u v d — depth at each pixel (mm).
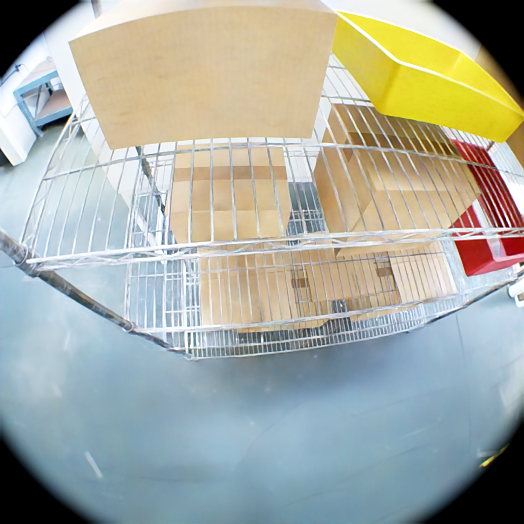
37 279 1844
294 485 1345
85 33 181
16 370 1503
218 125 346
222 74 271
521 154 416
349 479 1351
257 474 1381
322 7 203
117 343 1696
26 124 2338
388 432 1489
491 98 318
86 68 224
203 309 1095
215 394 1602
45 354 1601
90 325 1731
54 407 1439
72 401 1484
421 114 407
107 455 1348
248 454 1441
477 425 1431
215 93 297
